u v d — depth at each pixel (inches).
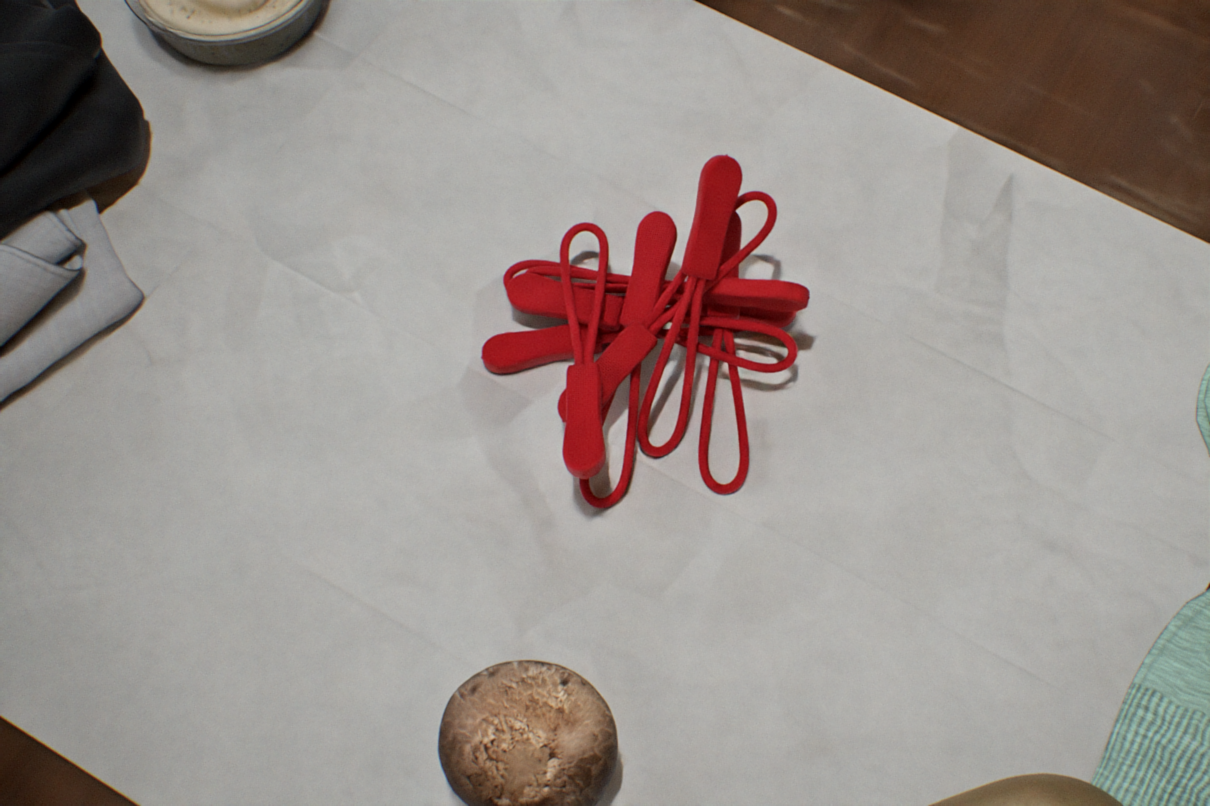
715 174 21.97
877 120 24.97
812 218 24.20
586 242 23.98
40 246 22.59
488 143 24.72
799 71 25.35
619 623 21.48
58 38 23.67
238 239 23.94
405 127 24.83
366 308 23.47
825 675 21.21
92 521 22.02
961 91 25.29
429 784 20.55
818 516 22.16
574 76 25.27
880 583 21.76
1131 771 20.58
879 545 21.99
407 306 23.49
